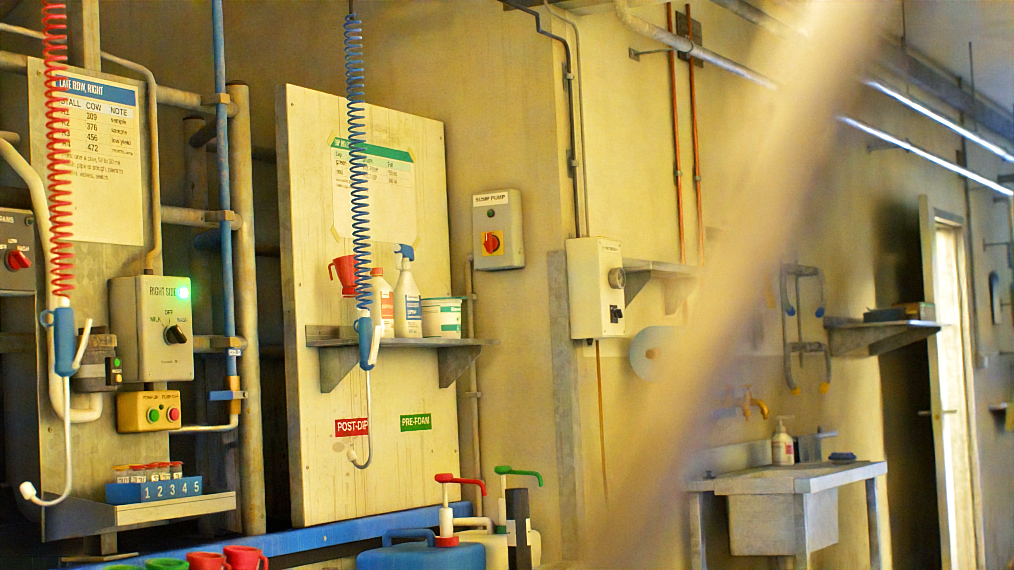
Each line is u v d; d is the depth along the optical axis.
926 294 7.677
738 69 5.534
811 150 0.318
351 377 4.294
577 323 4.659
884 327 6.825
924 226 7.694
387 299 4.254
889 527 7.581
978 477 9.391
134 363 3.467
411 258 4.433
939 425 7.634
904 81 8.475
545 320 4.688
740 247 0.326
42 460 3.299
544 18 4.721
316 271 4.185
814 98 0.317
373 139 4.477
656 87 5.398
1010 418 9.914
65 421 2.691
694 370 0.331
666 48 5.191
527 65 4.741
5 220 3.214
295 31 5.109
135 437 3.553
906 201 8.326
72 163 3.435
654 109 5.368
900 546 7.731
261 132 5.154
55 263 2.718
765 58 6.447
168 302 3.533
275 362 4.857
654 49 5.407
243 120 4.113
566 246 4.682
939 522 7.616
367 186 4.428
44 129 3.373
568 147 4.753
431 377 4.662
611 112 5.051
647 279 4.914
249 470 4.053
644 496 0.337
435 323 4.488
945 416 8.085
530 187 4.723
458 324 4.520
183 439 5.251
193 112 5.276
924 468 8.255
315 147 4.222
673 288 5.315
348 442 4.259
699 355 0.330
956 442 9.453
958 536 9.430
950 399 9.477
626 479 0.348
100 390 3.328
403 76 4.927
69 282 3.406
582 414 4.706
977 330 9.536
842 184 7.296
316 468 4.121
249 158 4.119
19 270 3.239
